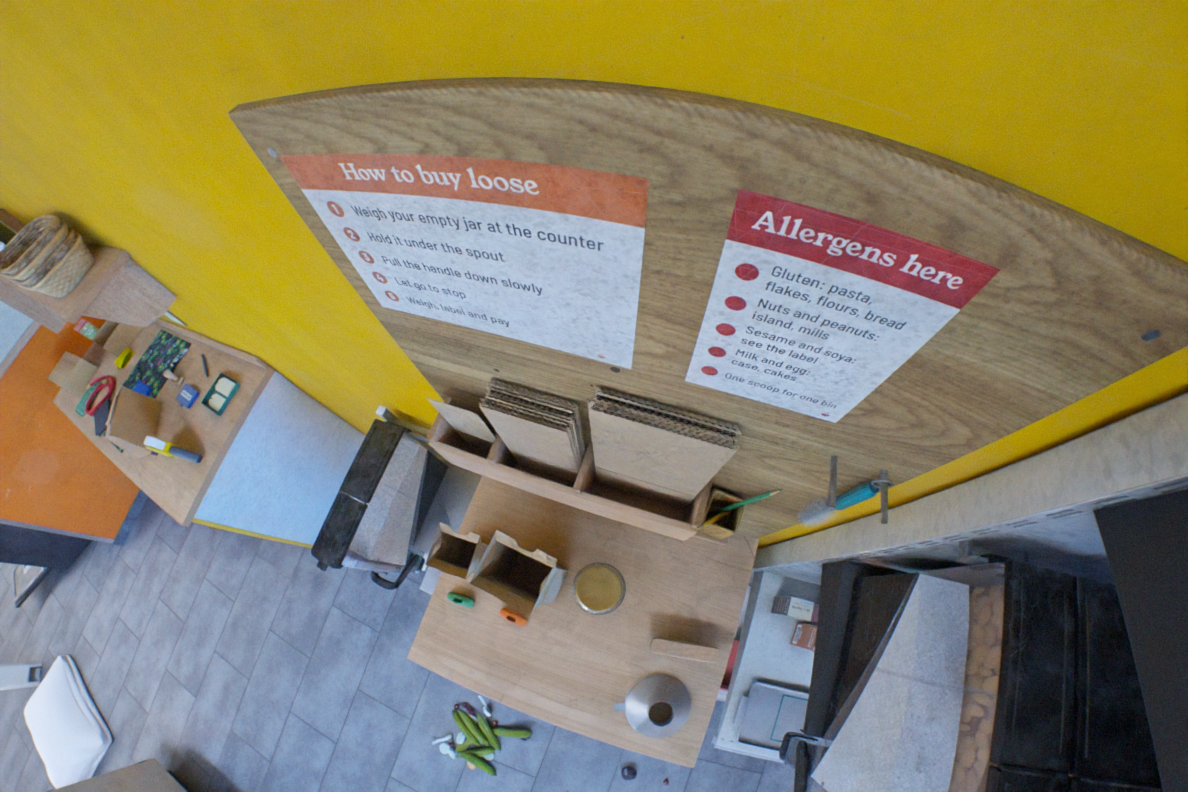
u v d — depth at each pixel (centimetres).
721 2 12.9
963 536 36.9
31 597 166.4
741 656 93.0
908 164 13.7
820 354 27.2
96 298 67.4
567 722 73.8
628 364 38.3
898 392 27.2
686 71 16.3
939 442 30.4
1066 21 7.9
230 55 20.3
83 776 117.4
